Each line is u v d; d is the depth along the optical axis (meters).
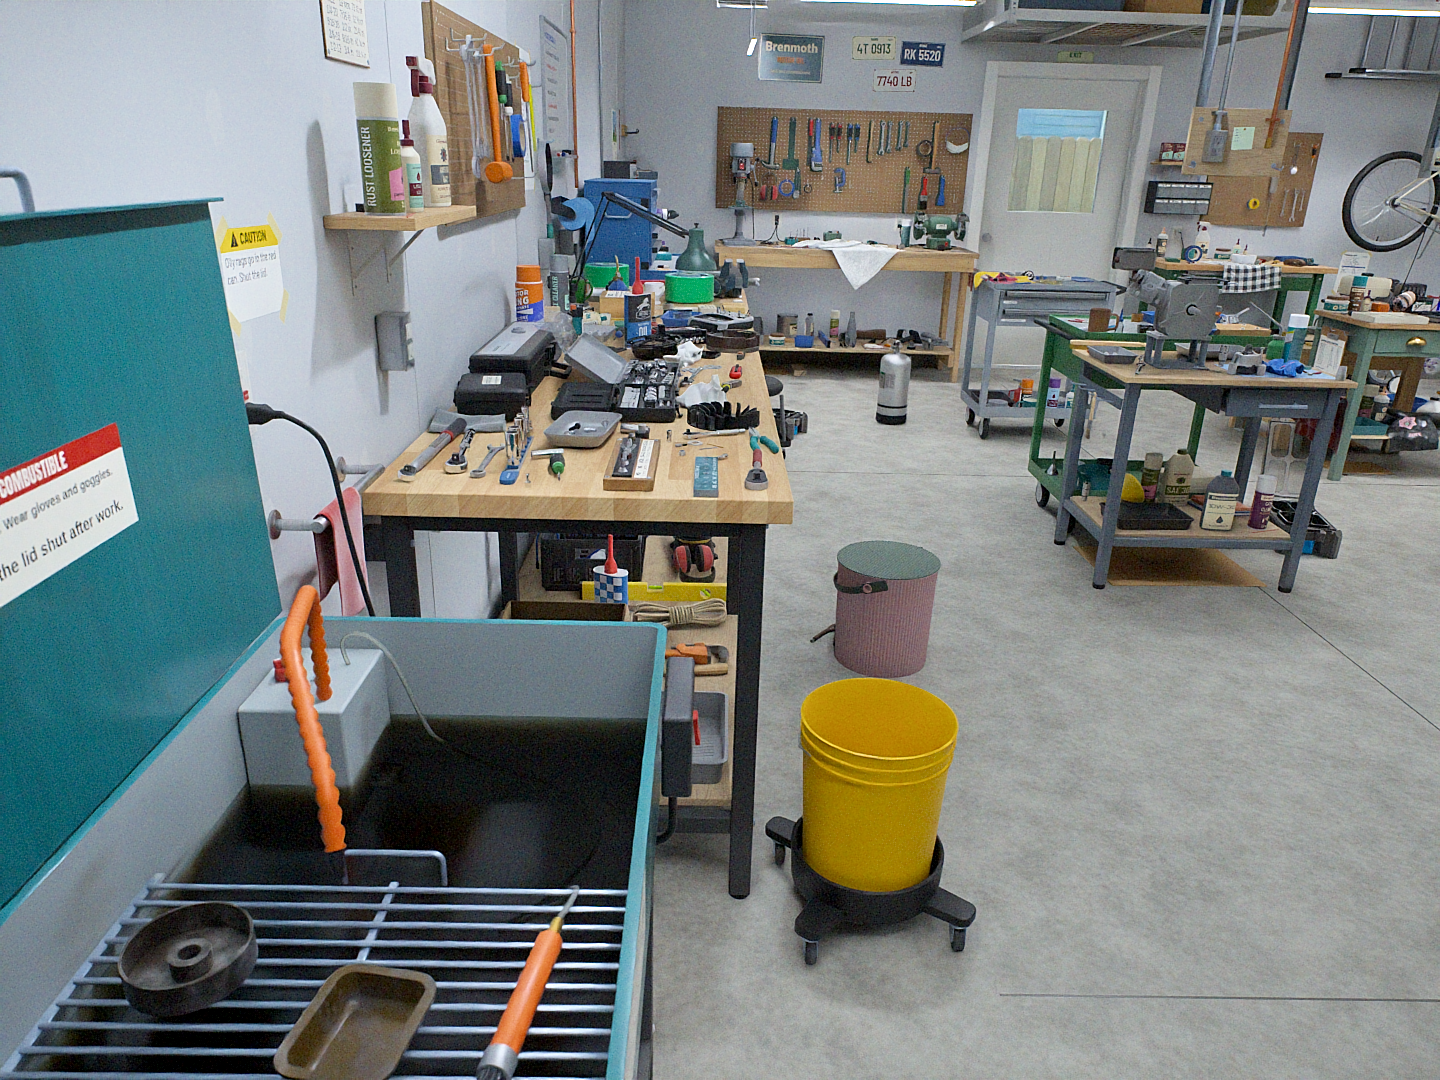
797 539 4.138
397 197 1.635
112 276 0.965
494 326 2.917
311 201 1.565
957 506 4.591
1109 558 3.689
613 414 2.200
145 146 1.105
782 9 6.845
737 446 2.098
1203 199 7.252
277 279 1.447
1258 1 5.855
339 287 1.691
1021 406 5.742
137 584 1.001
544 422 2.242
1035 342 7.764
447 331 2.395
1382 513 4.659
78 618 0.908
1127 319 4.404
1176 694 2.998
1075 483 4.339
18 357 0.833
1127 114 7.189
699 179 7.228
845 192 7.245
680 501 1.770
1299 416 3.506
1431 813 2.471
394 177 1.622
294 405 1.517
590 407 2.244
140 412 1.009
